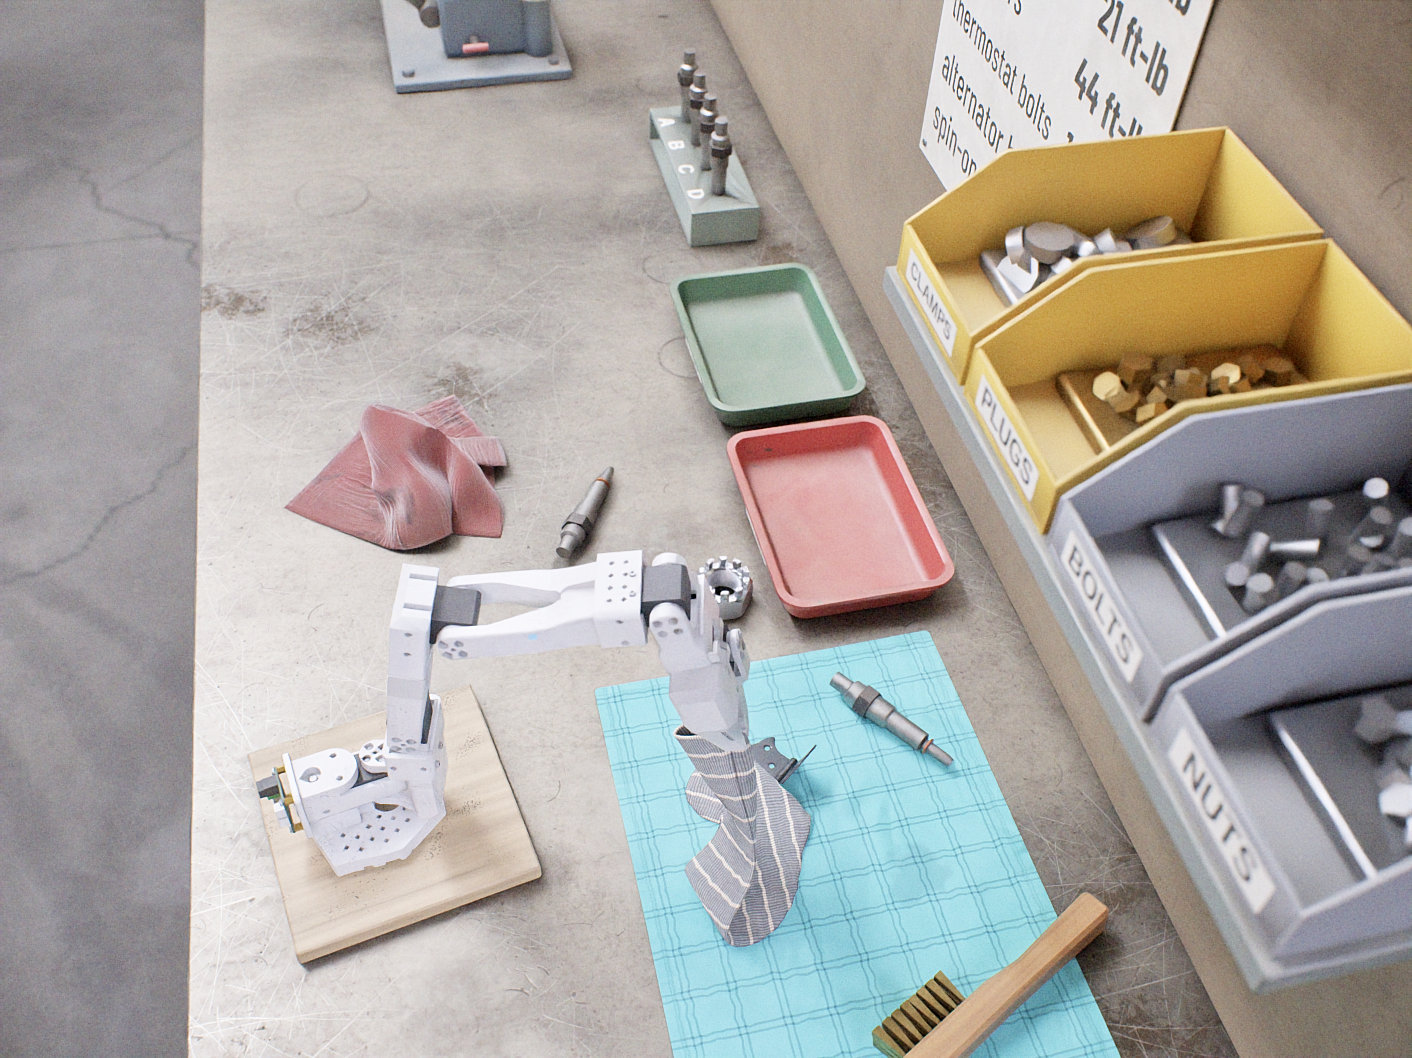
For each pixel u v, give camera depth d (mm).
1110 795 1063
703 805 1044
